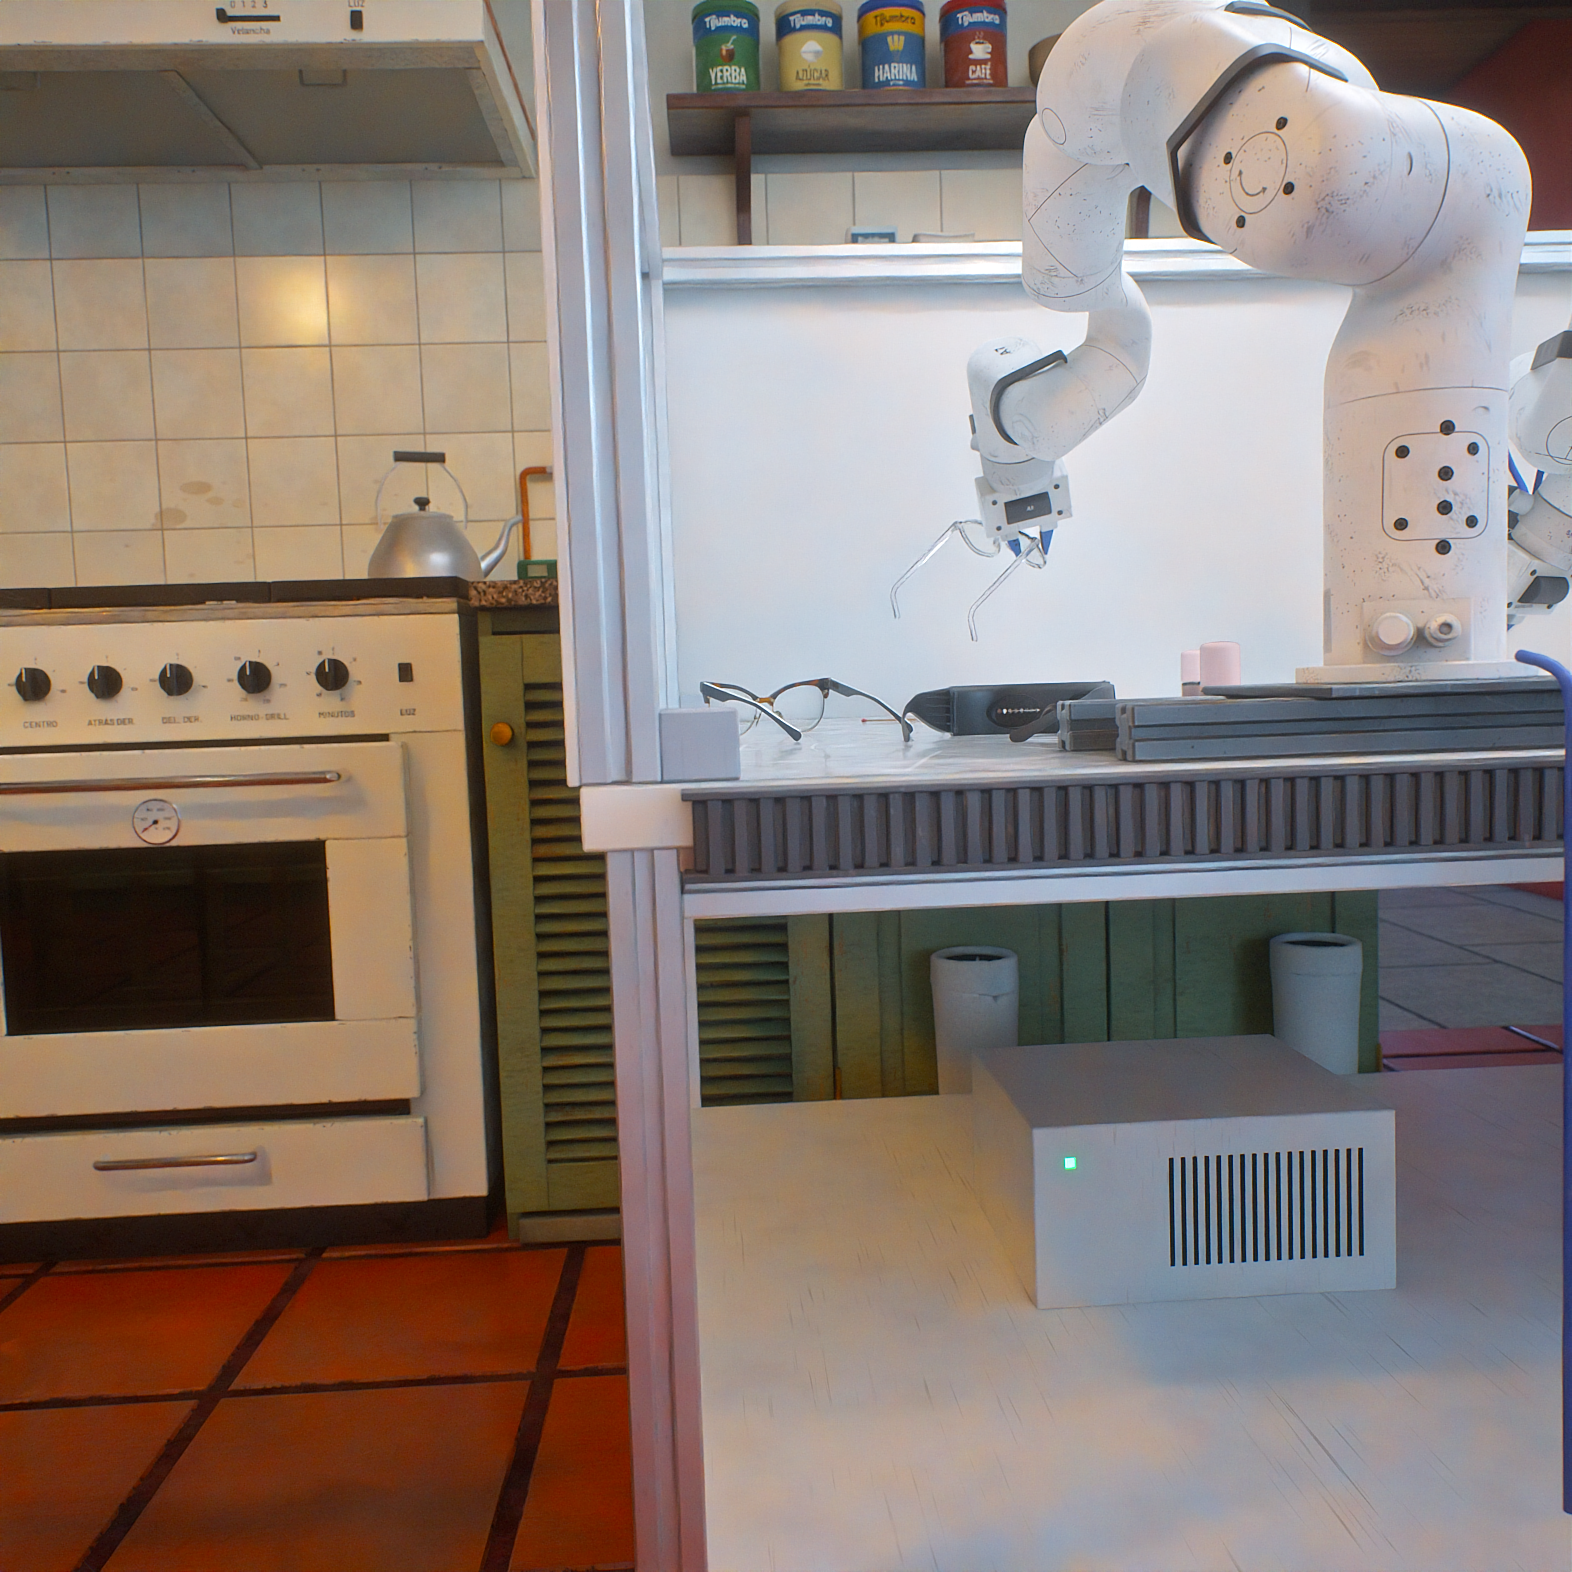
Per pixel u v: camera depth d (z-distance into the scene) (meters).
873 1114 1.697
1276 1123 1.164
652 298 1.682
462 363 2.405
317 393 2.398
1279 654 1.804
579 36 0.677
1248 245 0.752
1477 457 0.753
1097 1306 1.166
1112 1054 1.365
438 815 1.874
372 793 1.827
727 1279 1.242
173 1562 1.247
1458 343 0.747
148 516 2.401
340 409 2.401
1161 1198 1.162
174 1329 1.706
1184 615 1.793
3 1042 1.830
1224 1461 0.935
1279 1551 0.839
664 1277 0.734
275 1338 1.671
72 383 2.379
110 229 2.364
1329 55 0.806
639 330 0.680
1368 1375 1.041
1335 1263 1.176
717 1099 1.937
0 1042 1.829
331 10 1.869
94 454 2.389
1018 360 1.344
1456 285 0.752
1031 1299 1.183
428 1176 1.892
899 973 1.929
